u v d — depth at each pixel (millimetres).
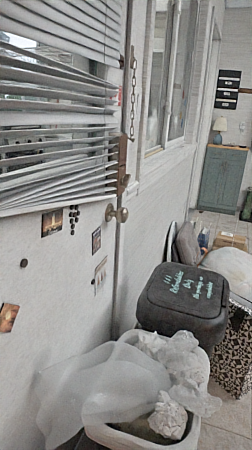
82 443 1104
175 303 1020
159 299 1036
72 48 535
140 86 1024
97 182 758
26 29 415
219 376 1397
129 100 908
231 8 3163
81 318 910
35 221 589
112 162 820
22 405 663
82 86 604
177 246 2241
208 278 1183
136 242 1369
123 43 821
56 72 514
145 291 1092
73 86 580
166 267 1247
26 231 568
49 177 536
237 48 3285
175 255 2229
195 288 1109
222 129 3479
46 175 575
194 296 1060
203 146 3620
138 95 996
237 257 1927
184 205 2801
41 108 505
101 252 965
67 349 853
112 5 644
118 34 711
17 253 554
